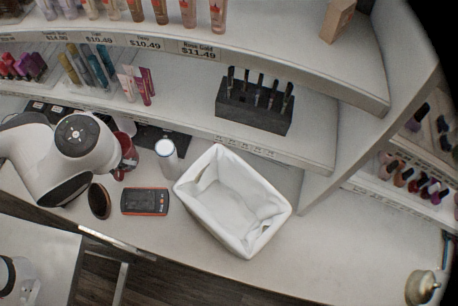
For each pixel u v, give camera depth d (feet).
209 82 1.903
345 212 2.220
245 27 1.084
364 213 2.169
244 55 1.047
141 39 1.187
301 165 1.657
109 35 1.224
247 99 1.618
